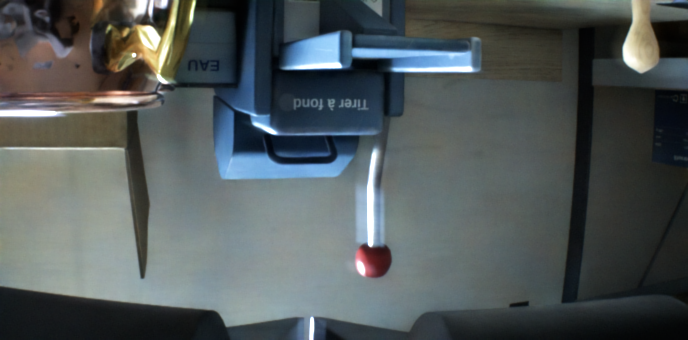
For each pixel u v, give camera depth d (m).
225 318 0.884
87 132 0.481
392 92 0.502
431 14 0.830
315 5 0.482
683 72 0.758
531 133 0.981
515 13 0.767
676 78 0.771
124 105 0.159
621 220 1.045
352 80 0.497
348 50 0.332
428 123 0.936
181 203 0.858
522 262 0.996
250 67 0.492
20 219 0.807
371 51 0.361
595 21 0.797
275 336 0.077
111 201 0.835
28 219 0.809
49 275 0.821
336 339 0.079
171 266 0.860
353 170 0.913
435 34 0.903
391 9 0.498
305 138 0.600
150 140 0.842
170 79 0.139
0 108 0.140
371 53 0.388
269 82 0.478
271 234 0.891
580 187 0.985
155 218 0.851
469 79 0.947
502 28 0.929
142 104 0.166
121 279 0.845
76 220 0.825
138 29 0.141
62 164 0.816
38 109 0.143
